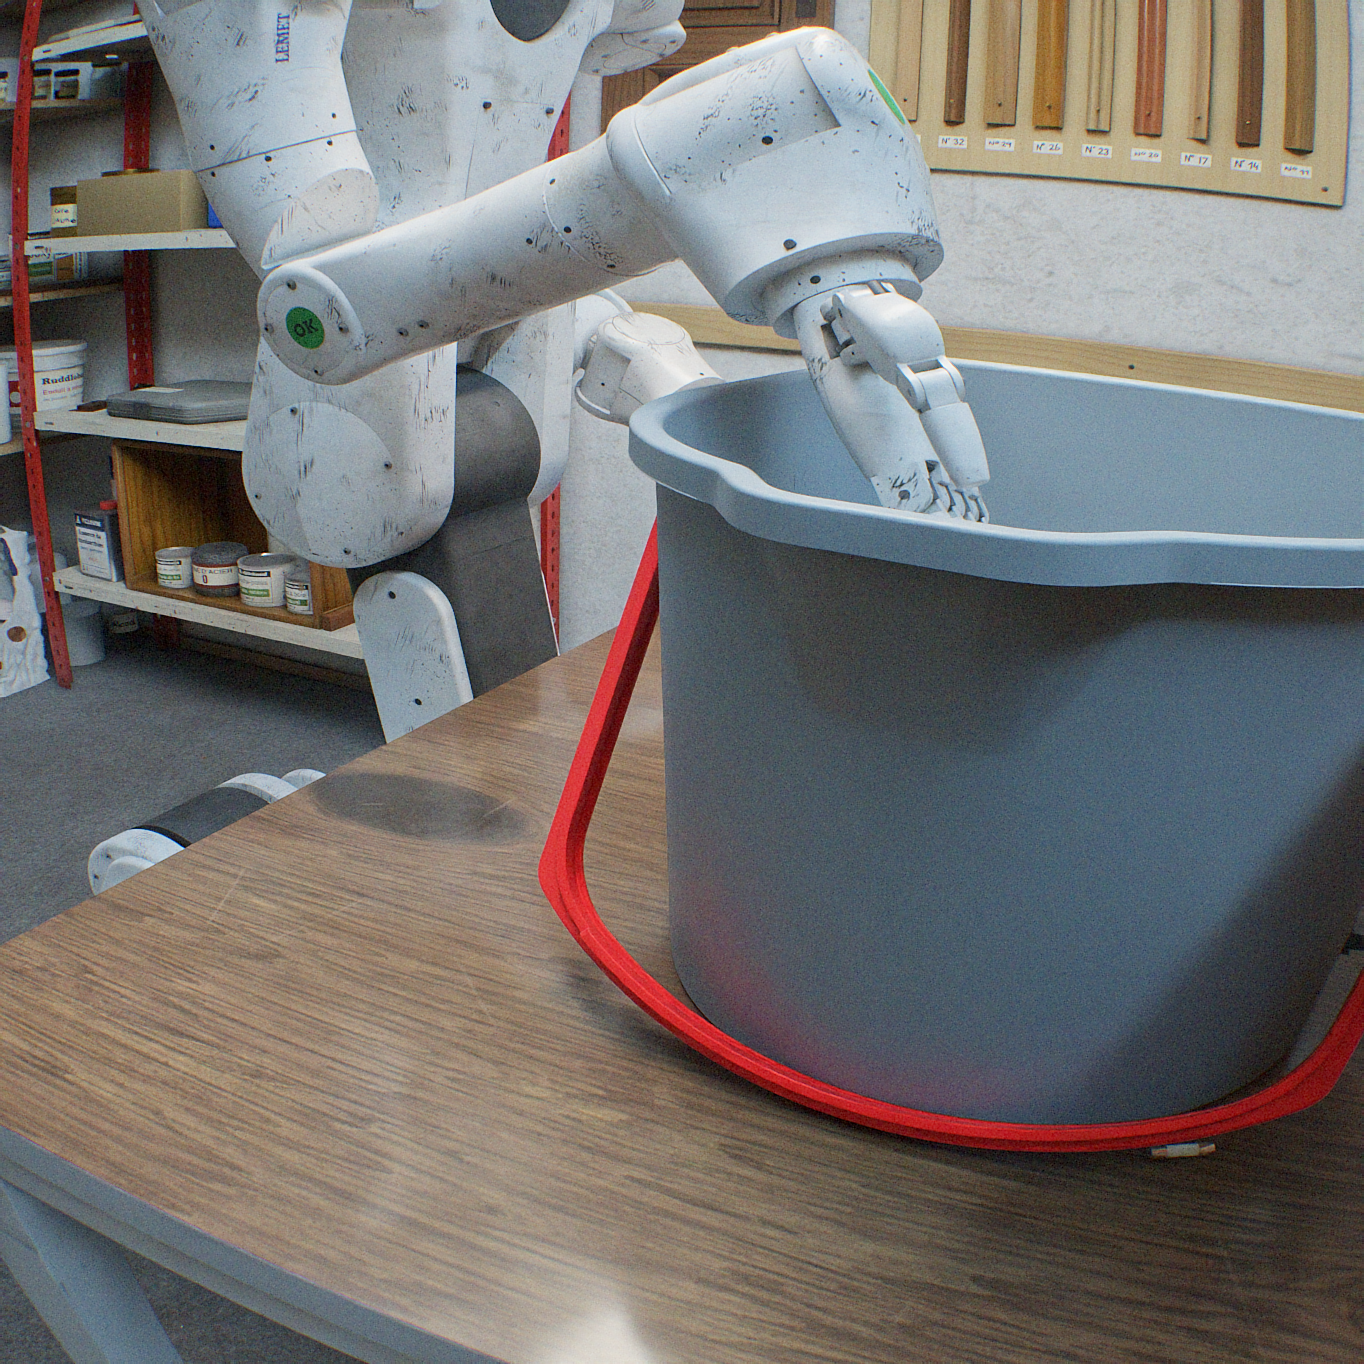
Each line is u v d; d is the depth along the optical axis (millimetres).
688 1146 438
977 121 1728
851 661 371
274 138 659
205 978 521
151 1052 471
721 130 451
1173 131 1615
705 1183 420
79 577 2554
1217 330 1720
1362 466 571
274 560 2369
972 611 340
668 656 465
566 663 886
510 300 647
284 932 559
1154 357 1760
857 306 395
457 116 805
